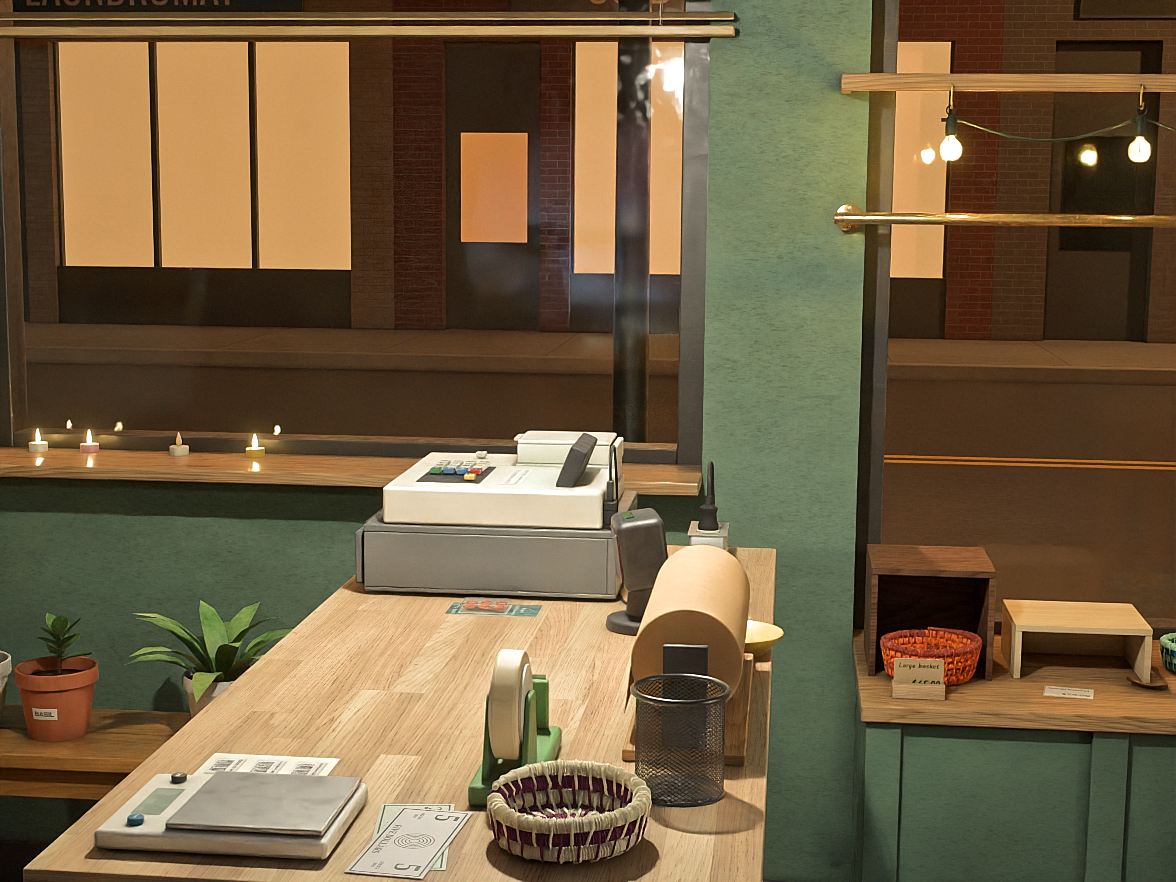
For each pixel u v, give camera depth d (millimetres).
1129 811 3029
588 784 1563
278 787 1565
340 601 2381
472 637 2197
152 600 3628
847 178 3349
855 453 3421
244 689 1963
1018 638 3195
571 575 2383
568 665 2073
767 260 3388
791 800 3533
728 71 3346
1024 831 3055
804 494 3444
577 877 1437
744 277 3397
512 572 2391
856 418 3411
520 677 1613
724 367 3426
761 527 3462
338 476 3400
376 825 1548
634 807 1471
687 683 1721
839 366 3401
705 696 1721
